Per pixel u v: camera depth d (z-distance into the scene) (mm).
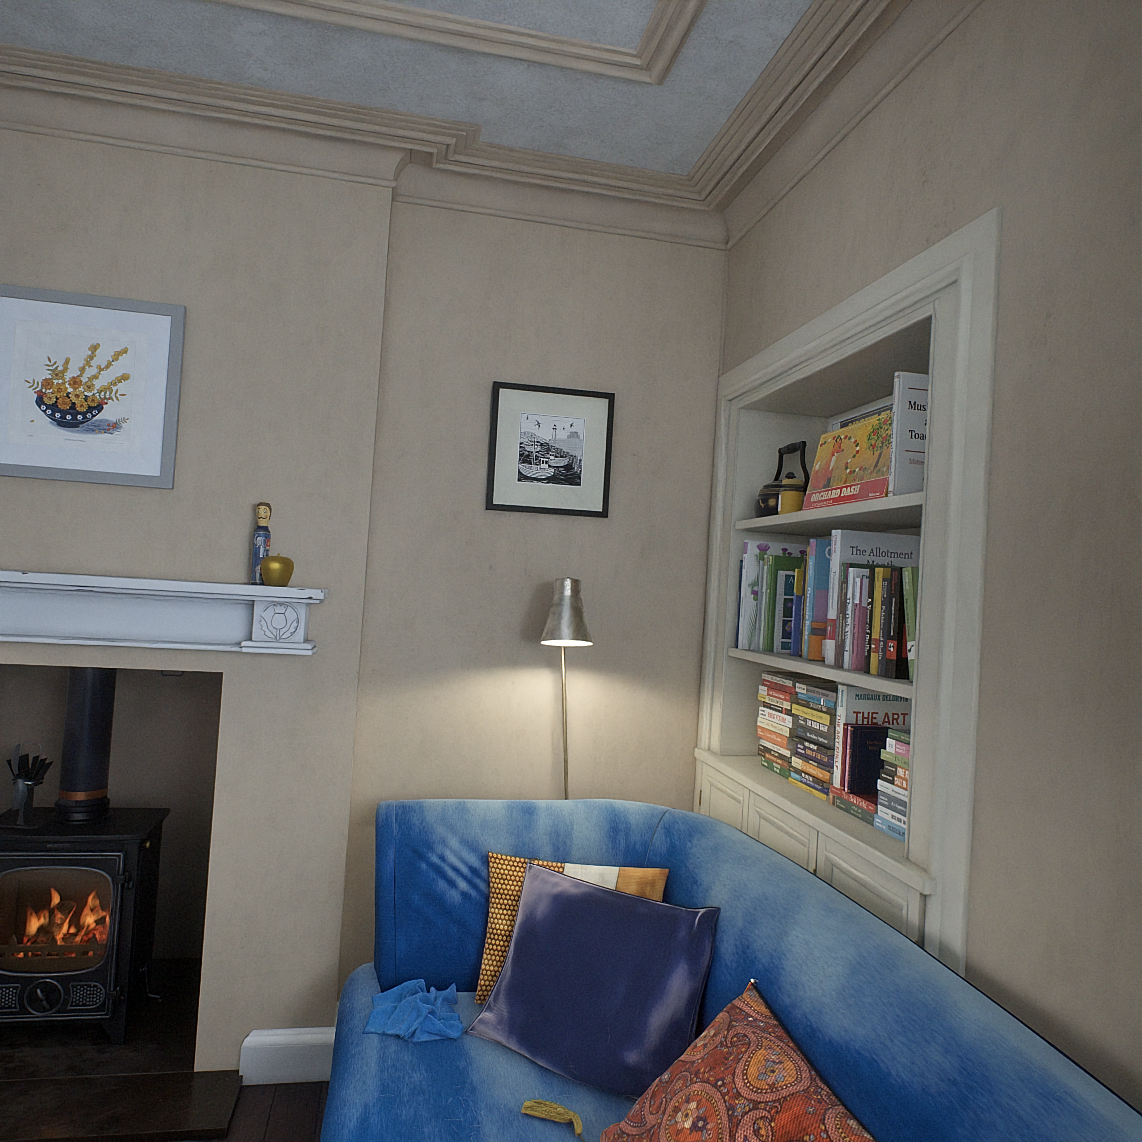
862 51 1948
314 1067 2445
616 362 2784
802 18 1851
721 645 2682
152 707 3089
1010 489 1462
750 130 2281
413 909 2188
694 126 2311
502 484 2685
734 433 2694
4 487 2336
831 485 2177
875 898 1742
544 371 2735
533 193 2715
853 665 2007
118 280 2401
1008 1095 1087
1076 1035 1250
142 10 1969
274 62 2139
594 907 1992
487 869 2255
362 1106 1661
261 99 2290
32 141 2362
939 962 1400
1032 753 1372
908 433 1840
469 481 2682
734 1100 1366
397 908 2187
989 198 1567
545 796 2716
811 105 2173
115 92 2276
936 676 1618
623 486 2783
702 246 2844
